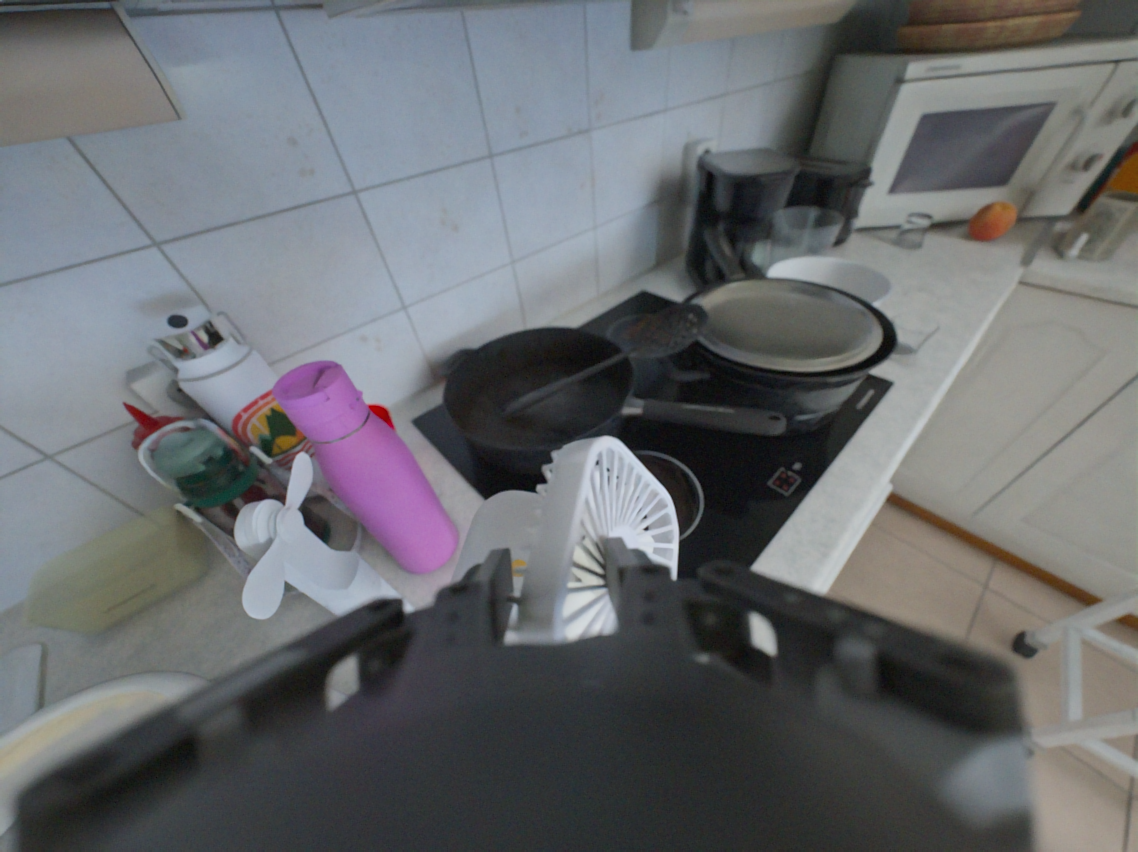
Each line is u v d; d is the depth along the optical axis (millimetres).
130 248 389
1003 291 780
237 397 407
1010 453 1063
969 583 1243
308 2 390
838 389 479
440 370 613
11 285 352
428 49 472
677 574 425
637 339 569
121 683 183
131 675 187
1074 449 963
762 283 628
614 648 55
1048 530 1094
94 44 283
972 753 51
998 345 965
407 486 366
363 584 308
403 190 525
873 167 918
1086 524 1025
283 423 452
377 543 485
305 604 438
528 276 732
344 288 534
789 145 1140
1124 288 764
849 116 983
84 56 282
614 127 703
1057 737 854
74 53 279
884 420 564
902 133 871
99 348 407
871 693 61
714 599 96
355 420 311
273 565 234
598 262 838
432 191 550
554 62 578
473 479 539
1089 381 884
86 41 280
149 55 300
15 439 398
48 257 358
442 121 518
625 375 605
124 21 286
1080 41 814
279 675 69
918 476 1279
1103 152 885
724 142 931
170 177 384
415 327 629
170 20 342
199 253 423
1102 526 1003
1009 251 895
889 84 846
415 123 499
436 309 639
